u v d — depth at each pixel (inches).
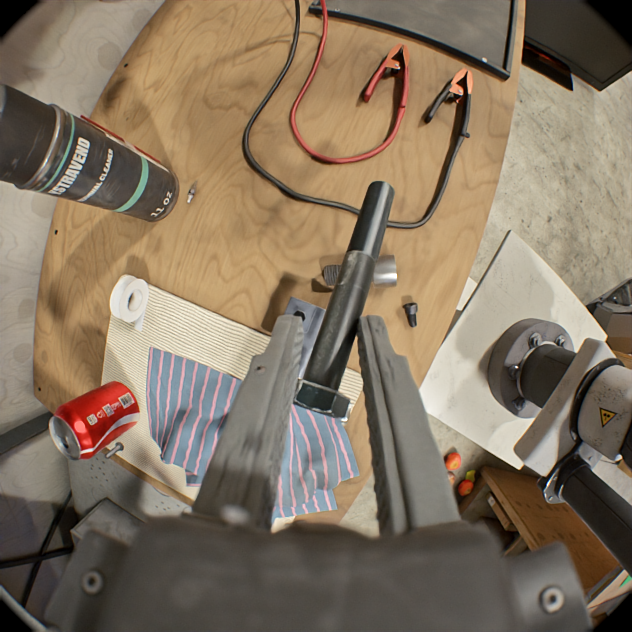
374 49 9.13
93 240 11.51
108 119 10.59
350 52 9.26
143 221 11.14
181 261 11.21
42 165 4.38
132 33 9.36
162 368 11.76
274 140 10.20
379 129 9.76
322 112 9.86
